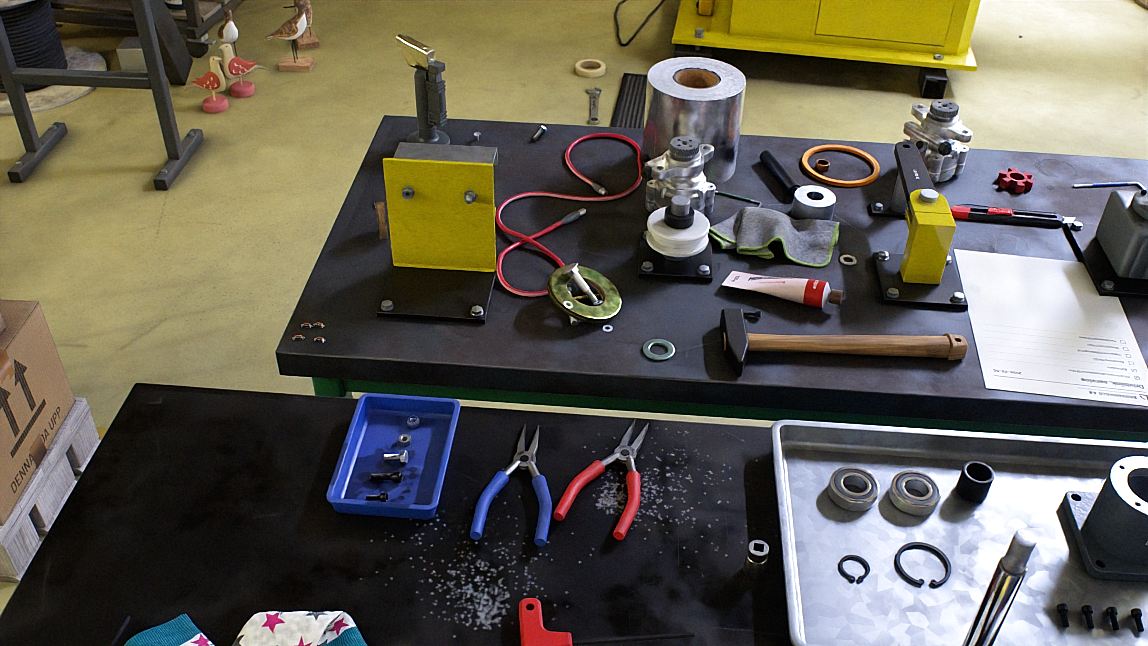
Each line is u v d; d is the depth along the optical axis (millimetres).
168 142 3303
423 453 1165
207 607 1005
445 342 1318
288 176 3345
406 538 1075
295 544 1066
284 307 2822
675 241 1400
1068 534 1087
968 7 3716
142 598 1011
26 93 3741
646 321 1357
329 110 3694
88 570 1035
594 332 1338
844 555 1063
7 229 3092
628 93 3808
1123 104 3849
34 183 3294
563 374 1283
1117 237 1437
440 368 1293
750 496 1127
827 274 1444
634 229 1522
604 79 3915
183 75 3809
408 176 1342
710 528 1092
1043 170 1676
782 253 1481
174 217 3153
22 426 2094
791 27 3874
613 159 1676
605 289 1381
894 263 1453
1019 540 718
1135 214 1415
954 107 1591
